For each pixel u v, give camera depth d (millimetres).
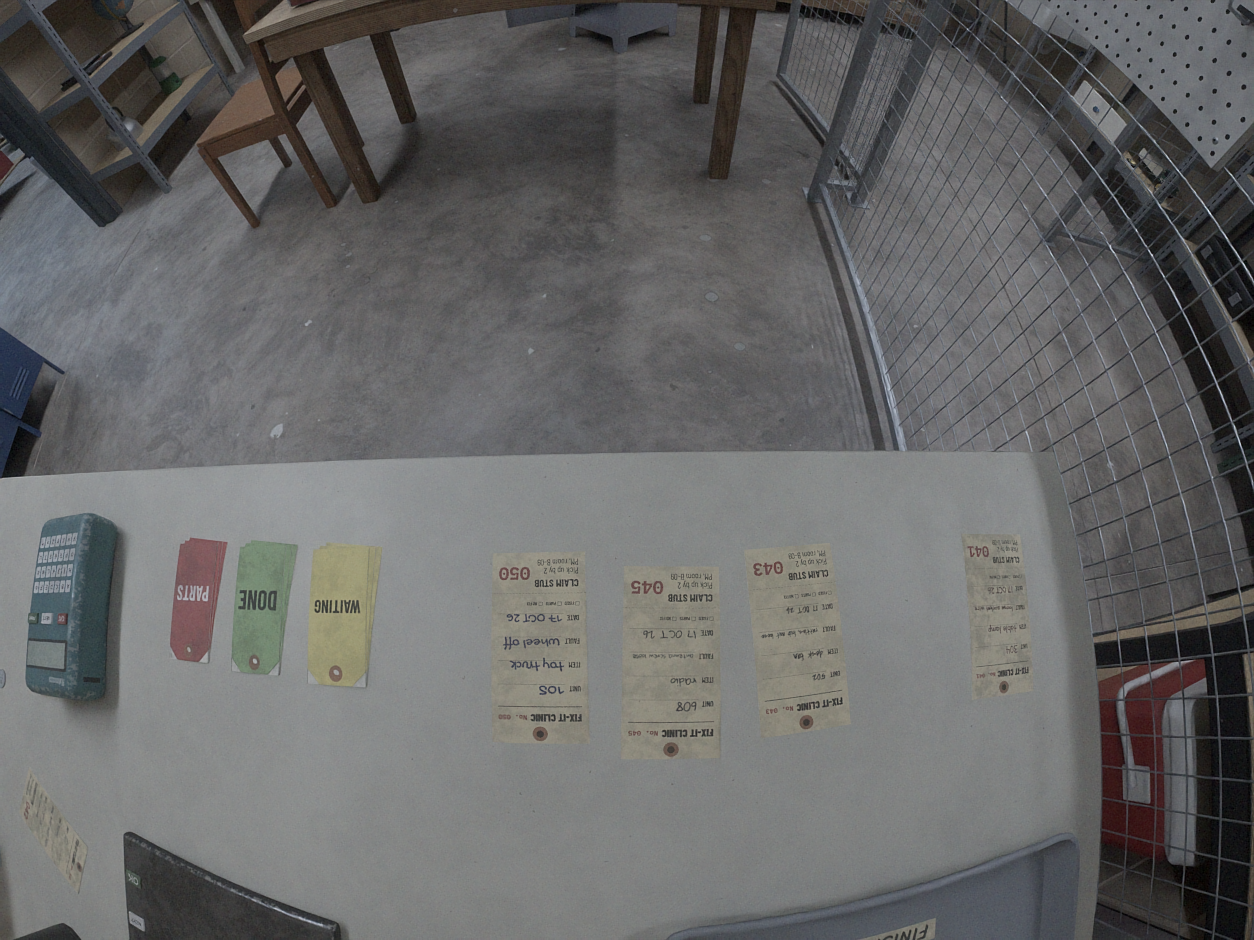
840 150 1573
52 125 1122
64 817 260
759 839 302
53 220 1805
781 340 1319
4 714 287
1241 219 1090
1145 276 1547
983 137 1805
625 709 335
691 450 1207
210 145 1146
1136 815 441
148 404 1267
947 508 386
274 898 268
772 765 321
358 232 1485
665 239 1444
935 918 268
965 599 360
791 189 1549
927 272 1435
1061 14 376
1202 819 343
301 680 335
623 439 1215
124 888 247
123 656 329
